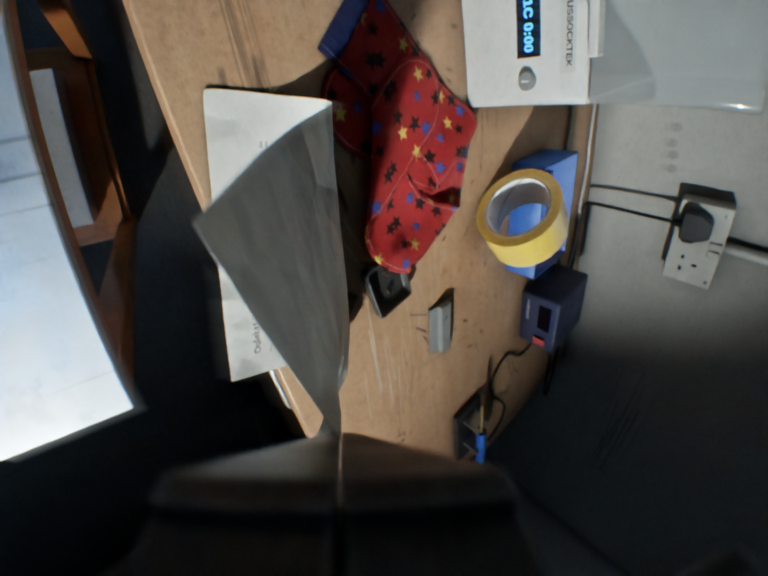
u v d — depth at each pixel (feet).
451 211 1.168
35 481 2.647
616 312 2.281
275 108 0.723
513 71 0.923
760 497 1.680
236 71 0.656
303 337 0.358
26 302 0.581
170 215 2.829
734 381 1.703
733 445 1.804
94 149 1.985
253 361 0.908
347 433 0.395
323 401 0.352
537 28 0.809
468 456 2.194
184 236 2.960
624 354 2.350
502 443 4.346
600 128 1.870
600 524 3.298
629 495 2.796
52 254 0.590
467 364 1.718
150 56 0.555
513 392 2.336
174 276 3.011
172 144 2.660
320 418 1.152
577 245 2.237
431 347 1.425
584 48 0.741
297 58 0.723
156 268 2.889
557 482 3.675
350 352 1.139
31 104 0.553
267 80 0.701
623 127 1.758
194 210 2.945
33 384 0.625
